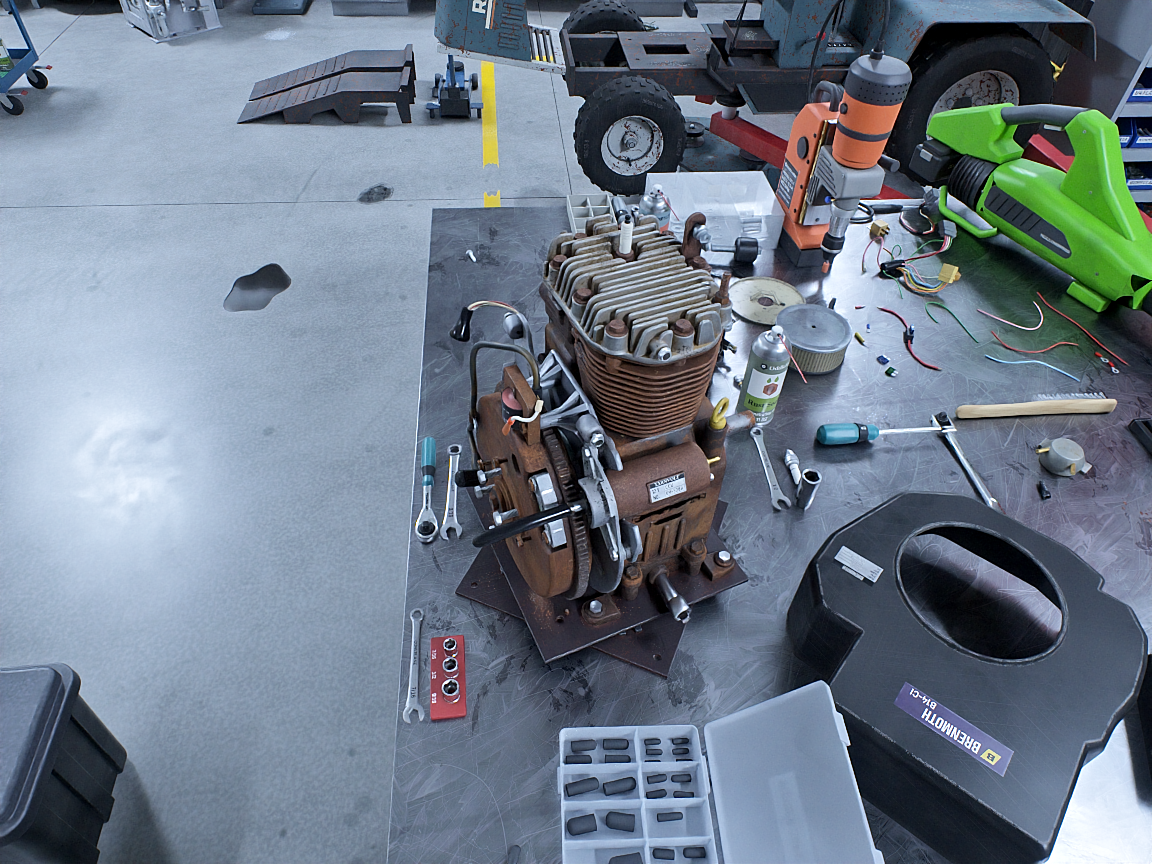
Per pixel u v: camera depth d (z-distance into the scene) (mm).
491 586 1080
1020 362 1445
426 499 1172
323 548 2197
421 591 1078
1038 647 1046
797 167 1604
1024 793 789
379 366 2743
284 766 1776
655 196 1531
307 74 4253
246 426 2519
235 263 3154
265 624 2025
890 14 2675
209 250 3213
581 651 1021
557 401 920
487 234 1718
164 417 2536
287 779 1756
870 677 873
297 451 2450
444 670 966
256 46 4762
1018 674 881
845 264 1678
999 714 847
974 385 1415
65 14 5041
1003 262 1703
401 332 2878
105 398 2589
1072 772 806
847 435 1278
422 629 1037
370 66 4175
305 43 4820
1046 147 2878
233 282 3063
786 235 1687
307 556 2176
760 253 1654
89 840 1600
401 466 2420
